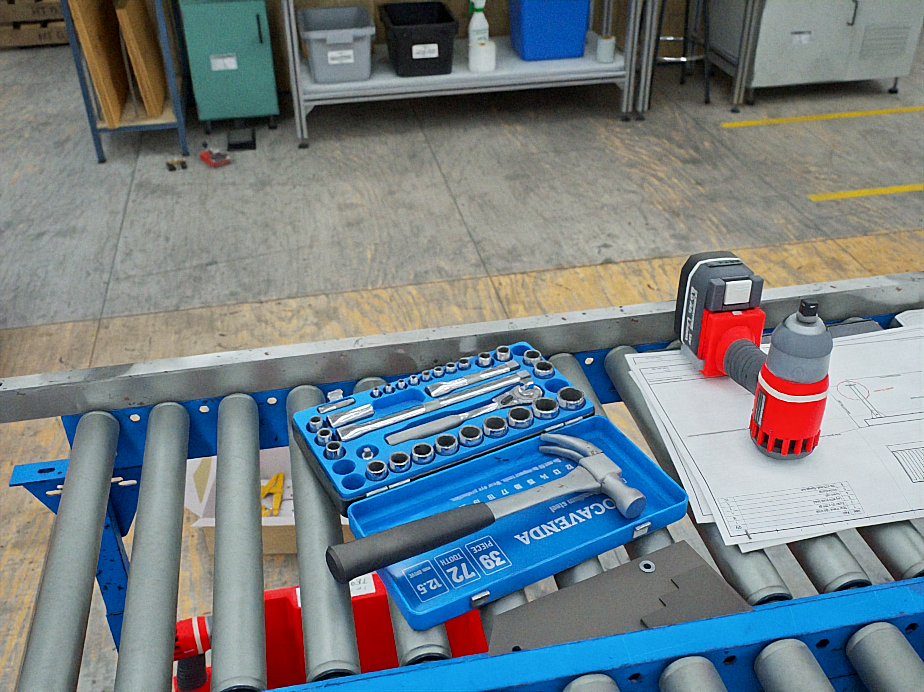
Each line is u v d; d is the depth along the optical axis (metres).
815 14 4.115
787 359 0.961
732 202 3.471
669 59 4.190
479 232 3.290
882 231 3.264
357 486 1.010
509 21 4.565
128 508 1.301
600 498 1.010
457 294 2.936
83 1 3.574
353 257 3.146
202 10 3.790
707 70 4.278
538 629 0.867
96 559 0.981
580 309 2.854
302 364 1.189
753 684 0.825
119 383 1.152
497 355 1.175
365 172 3.738
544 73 4.031
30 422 2.419
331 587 0.917
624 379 1.214
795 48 4.184
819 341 0.949
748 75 4.251
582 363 1.277
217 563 0.955
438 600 0.896
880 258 3.102
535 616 0.880
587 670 0.769
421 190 3.589
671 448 1.049
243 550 0.960
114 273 3.072
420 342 1.206
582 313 1.256
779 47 4.166
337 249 3.195
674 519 0.976
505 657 0.781
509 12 4.218
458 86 3.944
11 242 3.264
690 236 3.247
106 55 3.789
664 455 1.095
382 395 1.116
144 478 1.060
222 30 3.846
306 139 4.040
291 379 1.198
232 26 3.846
